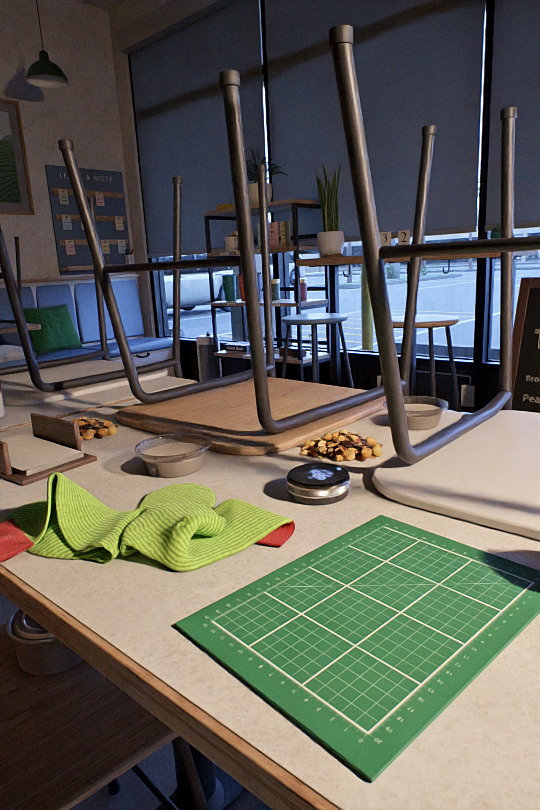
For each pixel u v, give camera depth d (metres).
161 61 4.004
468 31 2.598
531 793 0.264
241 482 0.664
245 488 0.646
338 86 0.526
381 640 0.371
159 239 4.423
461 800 0.263
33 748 0.660
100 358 4.018
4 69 3.768
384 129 2.973
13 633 0.783
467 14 2.588
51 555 0.507
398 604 0.409
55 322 4.029
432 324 2.278
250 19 3.411
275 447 0.757
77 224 4.268
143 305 4.740
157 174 4.280
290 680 0.340
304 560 0.476
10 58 3.787
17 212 3.917
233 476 0.685
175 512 0.527
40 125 3.988
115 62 4.323
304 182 3.387
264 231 1.194
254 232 3.738
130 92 4.308
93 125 4.278
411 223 2.979
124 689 0.374
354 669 0.346
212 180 3.901
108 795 1.099
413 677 0.337
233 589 0.444
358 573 0.452
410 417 0.820
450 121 2.735
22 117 3.891
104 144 4.363
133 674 0.361
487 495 0.565
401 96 2.876
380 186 3.054
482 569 0.449
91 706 0.720
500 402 0.840
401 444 0.623
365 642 0.370
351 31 0.509
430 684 0.331
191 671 0.356
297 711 0.316
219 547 0.502
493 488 0.581
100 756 0.645
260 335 0.723
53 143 4.071
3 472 0.712
